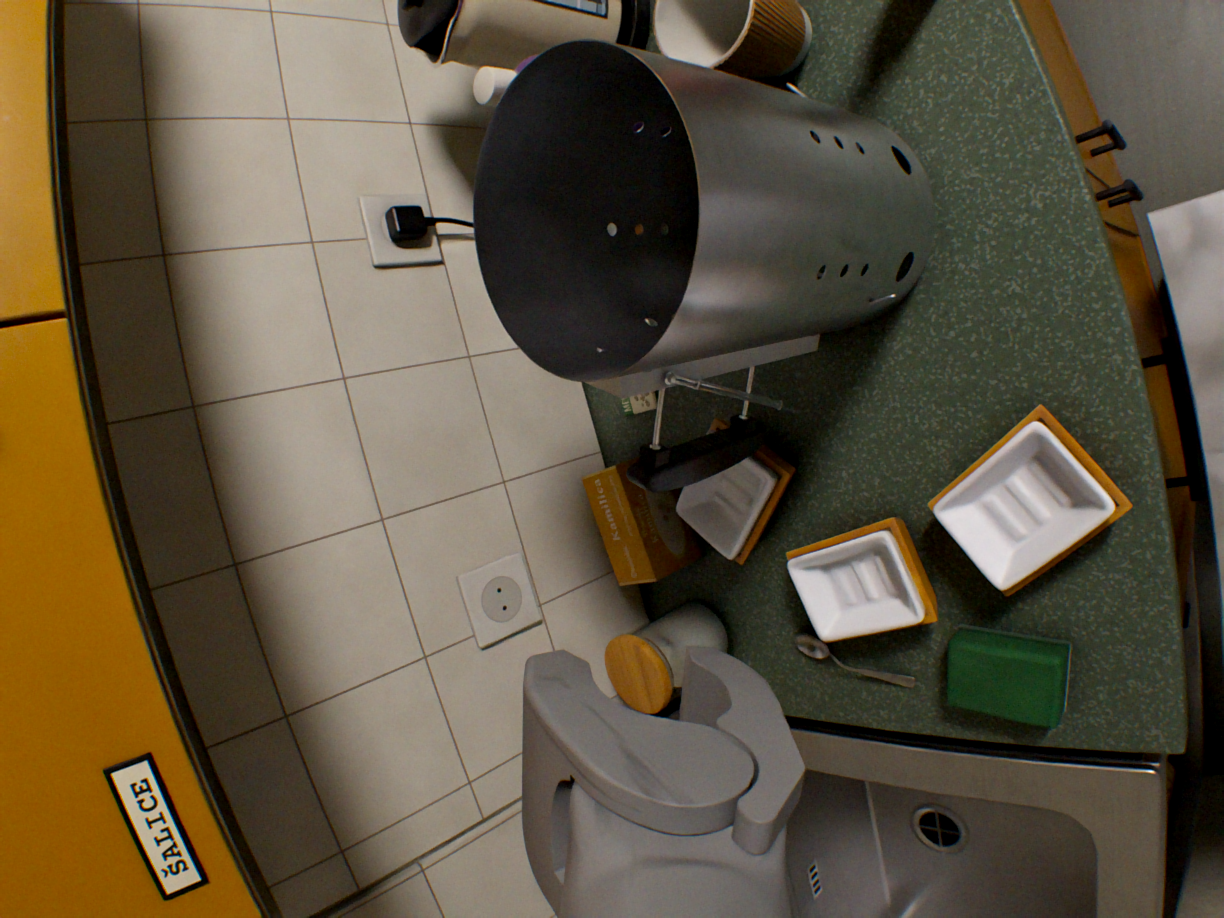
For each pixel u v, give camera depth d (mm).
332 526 609
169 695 282
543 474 778
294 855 517
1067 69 787
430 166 749
